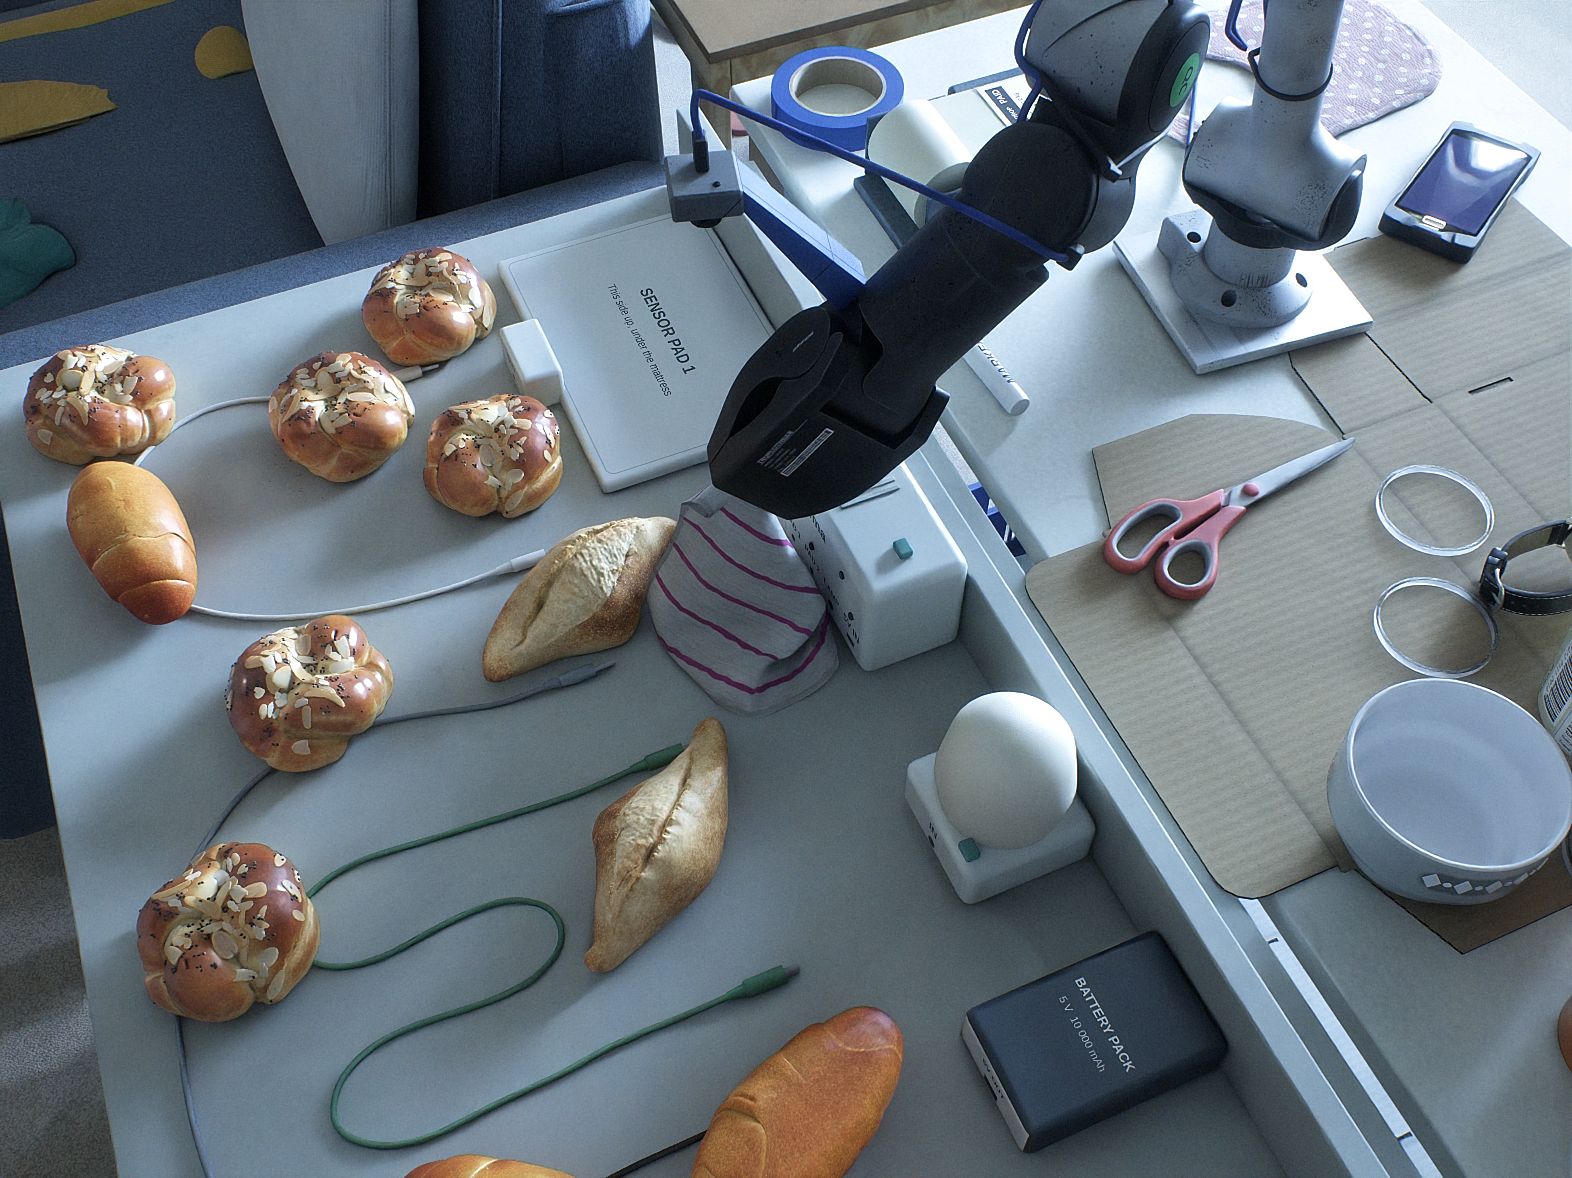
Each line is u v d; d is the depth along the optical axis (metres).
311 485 1.090
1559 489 1.078
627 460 1.088
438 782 0.949
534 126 1.440
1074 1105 0.797
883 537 0.949
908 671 0.995
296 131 1.515
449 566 1.047
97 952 0.885
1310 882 0.907
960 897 0.892
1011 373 1.151
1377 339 1.165
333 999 0.868
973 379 1.147
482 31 1.359
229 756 0.961
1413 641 1.004
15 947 1.676
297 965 0.858
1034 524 1.066
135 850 0.923
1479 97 1.341
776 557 0.943
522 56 1.382
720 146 1.198
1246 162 1.077
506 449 1.051
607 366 1.142
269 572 1.045
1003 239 0.773
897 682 0.990
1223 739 0.961
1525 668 0.991
